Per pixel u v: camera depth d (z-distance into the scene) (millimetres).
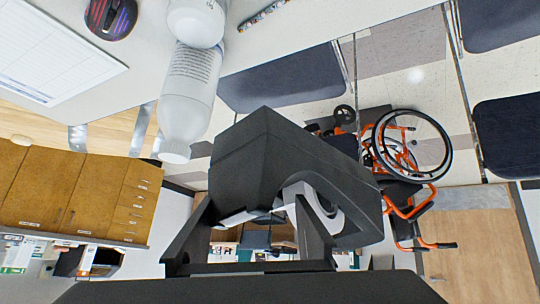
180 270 89
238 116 2039
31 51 434
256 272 88
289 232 3685
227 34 385
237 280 77
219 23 302
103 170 2374
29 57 447
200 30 303
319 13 346
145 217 2661
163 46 413
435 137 2159
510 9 650
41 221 1950
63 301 67
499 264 2725
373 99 1752
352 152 933
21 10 363
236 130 172
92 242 2190
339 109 1792
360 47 1366
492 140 721
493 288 2676
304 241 138
